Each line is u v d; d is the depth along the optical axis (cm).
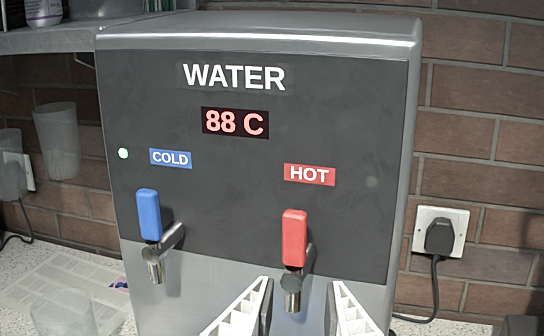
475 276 79.0
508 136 68.5
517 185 70.8
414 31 42.5
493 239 75.5
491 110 68.0
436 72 68.7
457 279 80.4
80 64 88.0
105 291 90.5
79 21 62.4
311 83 42.3
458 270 79.7
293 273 43.3
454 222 73.6
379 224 45.4
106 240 103.5
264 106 44.5
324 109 42.8
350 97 41.6
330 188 45.6
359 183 44.5
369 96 41.1
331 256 48.5
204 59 44.6
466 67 66.9
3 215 113.5
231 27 44.0
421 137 73.2
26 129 99.2
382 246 46.2
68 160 98.3
